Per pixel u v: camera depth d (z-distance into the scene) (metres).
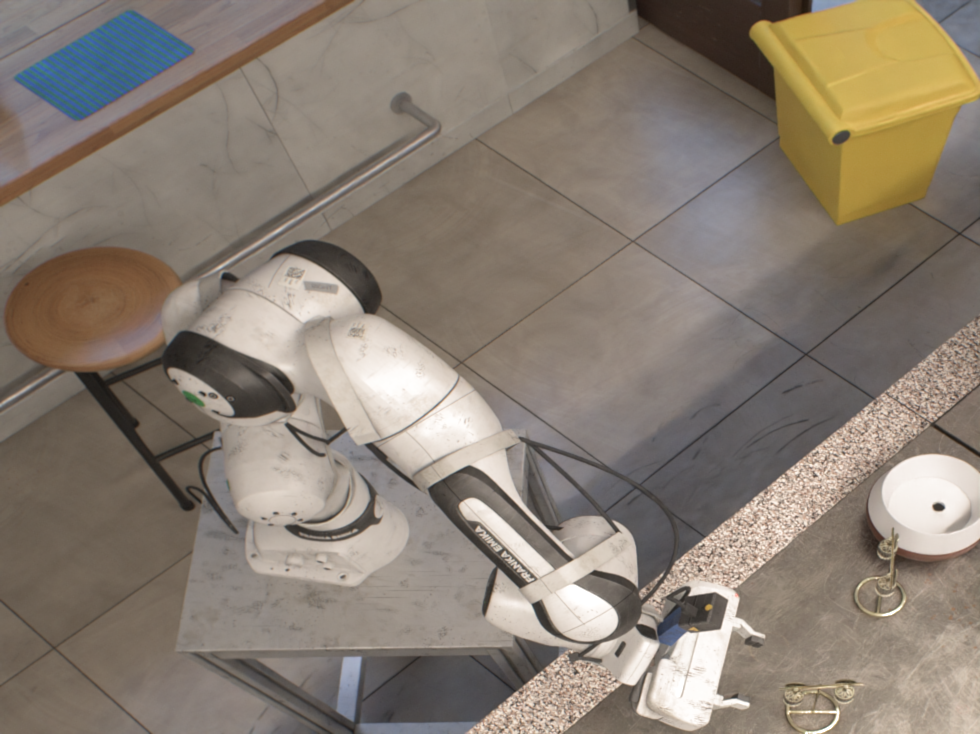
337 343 1.046
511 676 1.833
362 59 2.647
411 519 1.744
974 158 3.068
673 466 2.700
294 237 2.888
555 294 2.889
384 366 1.058
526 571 1.136
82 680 2.487
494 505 1.101
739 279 2.911
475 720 2.456
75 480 2.676
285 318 1.077
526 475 1.817
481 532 1.115
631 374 2.799
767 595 1.613
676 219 2.984
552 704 1.549
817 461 1.698
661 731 1.536
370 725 2.310
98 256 2.222
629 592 1.169
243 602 1.690
